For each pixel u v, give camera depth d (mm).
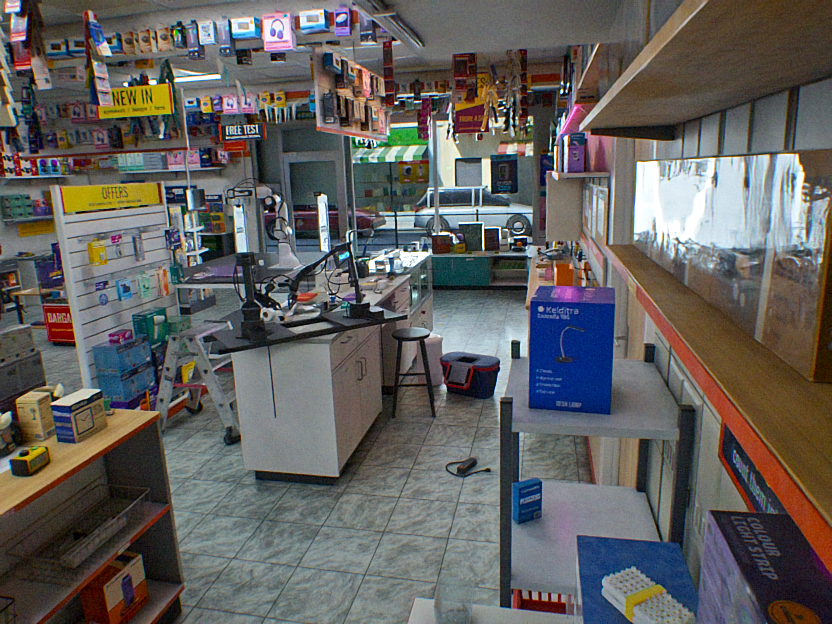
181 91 5912
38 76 1988
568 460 3664
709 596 437
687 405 1143
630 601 904
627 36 843
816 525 223
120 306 4400
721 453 965
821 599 347
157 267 4820
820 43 442
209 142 9873
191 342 3977
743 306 469
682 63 519
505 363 5549
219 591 2597
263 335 3052
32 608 1782
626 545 1095
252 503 3304
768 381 359
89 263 3955
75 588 1869
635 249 945
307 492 3402
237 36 3673
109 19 3909
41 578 1921
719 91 729
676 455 1160
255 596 2559
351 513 3175
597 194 3263
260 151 10025
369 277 5065
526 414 1243
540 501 1514
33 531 1999
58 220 3830
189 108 7153
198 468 3727
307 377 3298
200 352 3978
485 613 1226
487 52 5614
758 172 439
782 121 735
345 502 3284
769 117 778
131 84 5571
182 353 4017
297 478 3504
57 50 3950
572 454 3739
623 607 924
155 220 4788
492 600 2487
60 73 4332
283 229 5727
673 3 518
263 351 3320
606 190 2797
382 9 1096
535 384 1259
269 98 6907
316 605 2494
